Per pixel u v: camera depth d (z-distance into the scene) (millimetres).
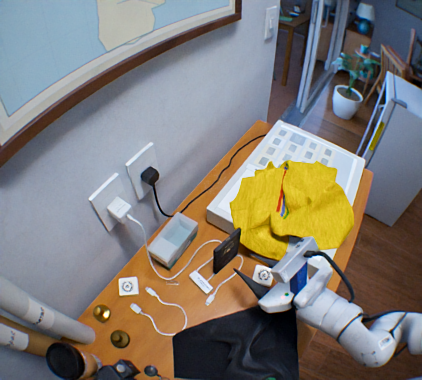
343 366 1009
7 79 239
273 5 776
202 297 614
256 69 904
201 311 591
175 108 618
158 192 722
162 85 539
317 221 651
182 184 821
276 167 786
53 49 279
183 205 792
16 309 279
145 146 588
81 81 352
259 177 738
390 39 3263
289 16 2339
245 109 981
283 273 375
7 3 175
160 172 688
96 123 435
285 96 2549
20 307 288
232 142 1015
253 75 905
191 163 811
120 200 551
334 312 365
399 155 1202
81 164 445
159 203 752
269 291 471
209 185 839
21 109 281
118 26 353
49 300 484
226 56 695
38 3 215
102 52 356
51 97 318
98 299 599
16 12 195
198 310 592
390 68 1845
